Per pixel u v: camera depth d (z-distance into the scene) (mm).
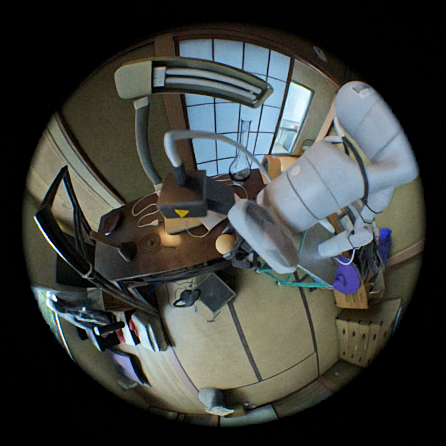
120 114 337
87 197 656
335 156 52
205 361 701
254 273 1202
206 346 811
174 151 66
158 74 65
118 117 346
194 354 745
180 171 78
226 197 105
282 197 102
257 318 969
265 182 492
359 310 531
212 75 97
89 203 722
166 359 656
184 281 1157
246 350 781
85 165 422
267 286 1131
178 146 748
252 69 302
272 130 838
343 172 51
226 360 716
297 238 1379
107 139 424
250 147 990
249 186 498
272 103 578
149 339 670
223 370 633
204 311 1014
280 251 92
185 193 87
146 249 367
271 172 438
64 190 383
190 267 702
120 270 323
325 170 62
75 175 394
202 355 745
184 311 1002
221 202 99
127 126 444
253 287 1133
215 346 815
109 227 378
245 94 152
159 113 481
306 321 879
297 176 86
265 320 952
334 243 397
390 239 339
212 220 402
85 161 400
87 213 792
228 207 109
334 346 534
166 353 706
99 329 327
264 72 318
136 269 332
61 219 523
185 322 942
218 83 121
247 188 492
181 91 127
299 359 597
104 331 363
